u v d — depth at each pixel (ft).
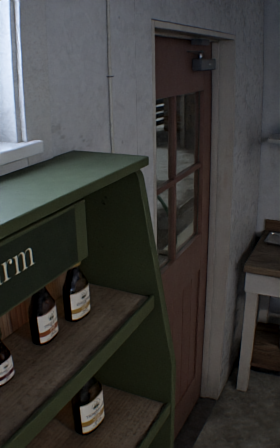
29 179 2.324
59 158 2.798
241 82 7.031
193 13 4.829
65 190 2.114
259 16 7.856
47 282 2.025
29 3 2.418
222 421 7.832
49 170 2.502
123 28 3.489
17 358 2.364
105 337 2.567
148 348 3.156
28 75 2.509
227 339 8.369
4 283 1.757
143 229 2.896
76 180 2.283
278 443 7.179
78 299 2.689
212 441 7.359
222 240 7.446
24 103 2.514
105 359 2.463
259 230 9.460
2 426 1.862
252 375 9.080
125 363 3.296
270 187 9.103
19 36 2.399
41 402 2.030
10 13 2.346
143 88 3.934
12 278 1.799
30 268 1.901
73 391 2.181
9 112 2.522
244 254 8.700
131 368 3.284
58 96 2.856
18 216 1.779
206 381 8.355
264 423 7.695
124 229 2.960
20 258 1.834
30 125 2.586
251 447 7.150
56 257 2.067
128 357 3.265
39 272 1.961
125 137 3.741
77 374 2.213
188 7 4.678
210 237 7.484
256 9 7.598
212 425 7.747
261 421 7.753
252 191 8.672
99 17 3.158
